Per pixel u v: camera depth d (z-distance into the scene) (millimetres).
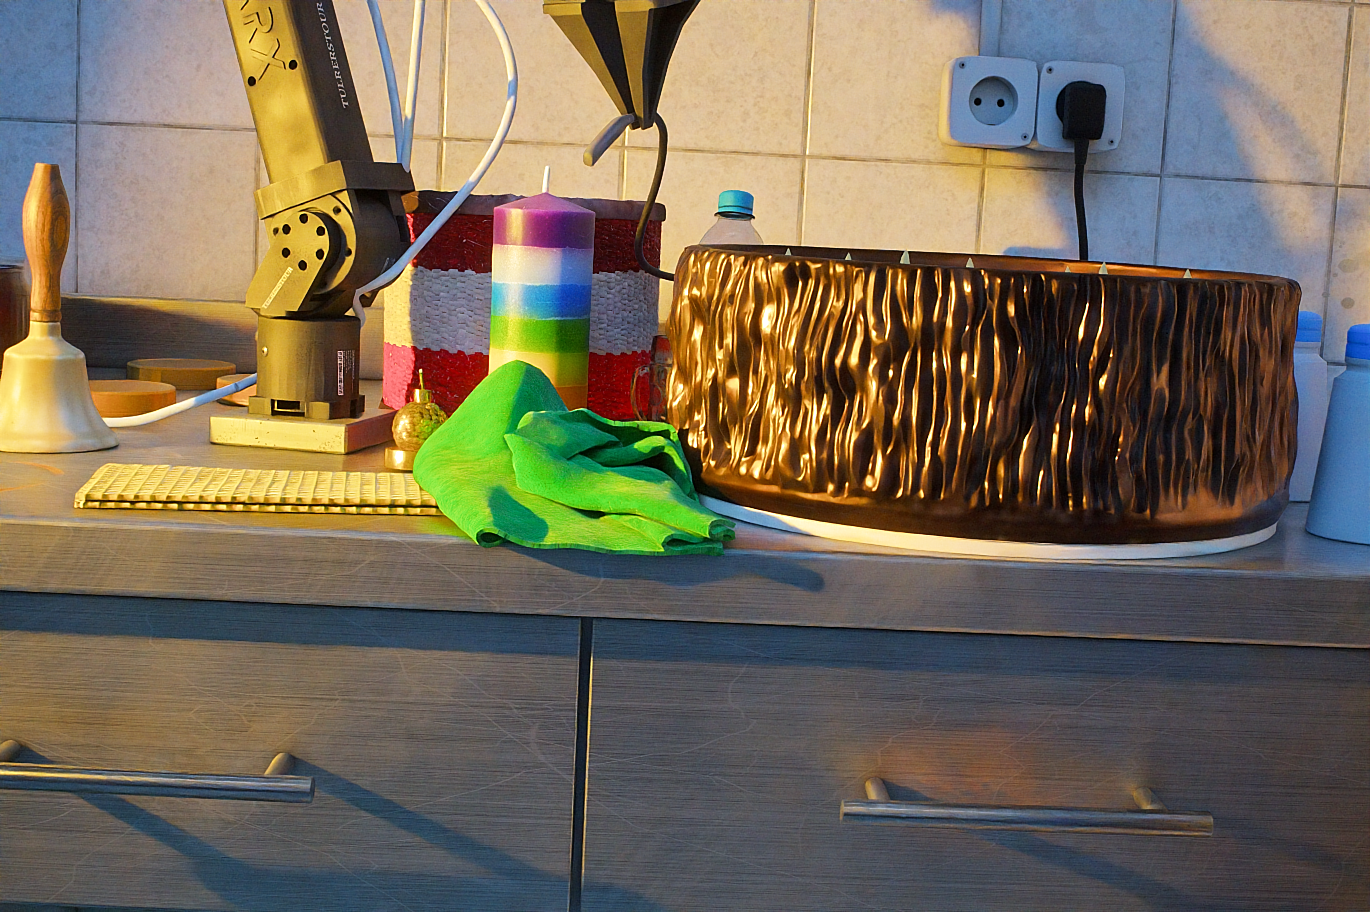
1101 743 832
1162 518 812
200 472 899
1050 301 791
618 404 1155
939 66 1459
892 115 1464
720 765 830
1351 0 1459
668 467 904
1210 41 1461
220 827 829
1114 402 798
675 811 832
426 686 822
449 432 900
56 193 986
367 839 831
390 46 1447
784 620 801
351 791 828
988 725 830
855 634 823
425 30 1446
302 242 1018
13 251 1463
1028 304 788
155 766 824
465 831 832
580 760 849
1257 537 868
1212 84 1466
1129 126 1469
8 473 902
